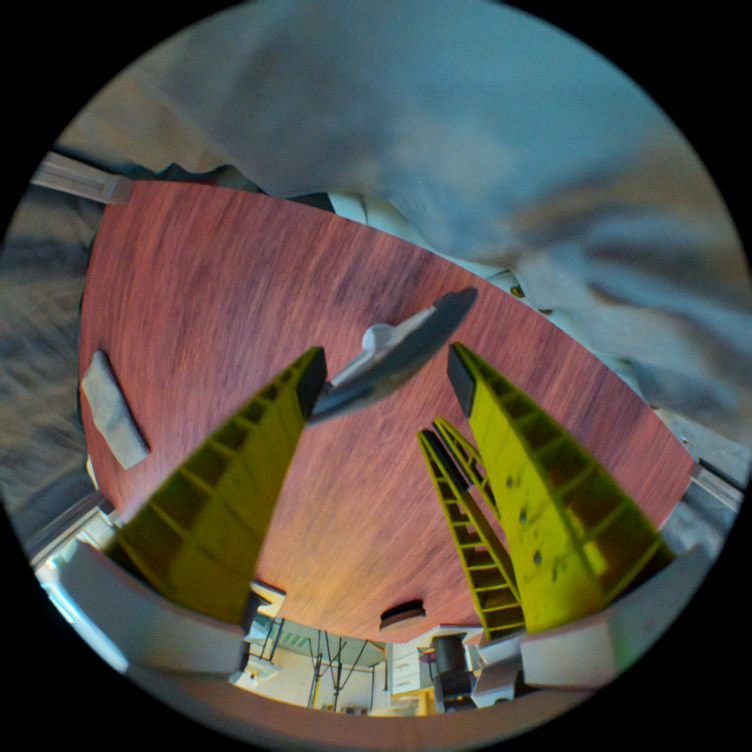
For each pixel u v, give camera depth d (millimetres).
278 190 171
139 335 222
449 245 169
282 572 294
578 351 203
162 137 100
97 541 818
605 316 149
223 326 215
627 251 70
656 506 253
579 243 97
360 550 270
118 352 229
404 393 221
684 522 207
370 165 136
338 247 196
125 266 203
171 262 202
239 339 217
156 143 105
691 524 183
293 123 91
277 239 196
